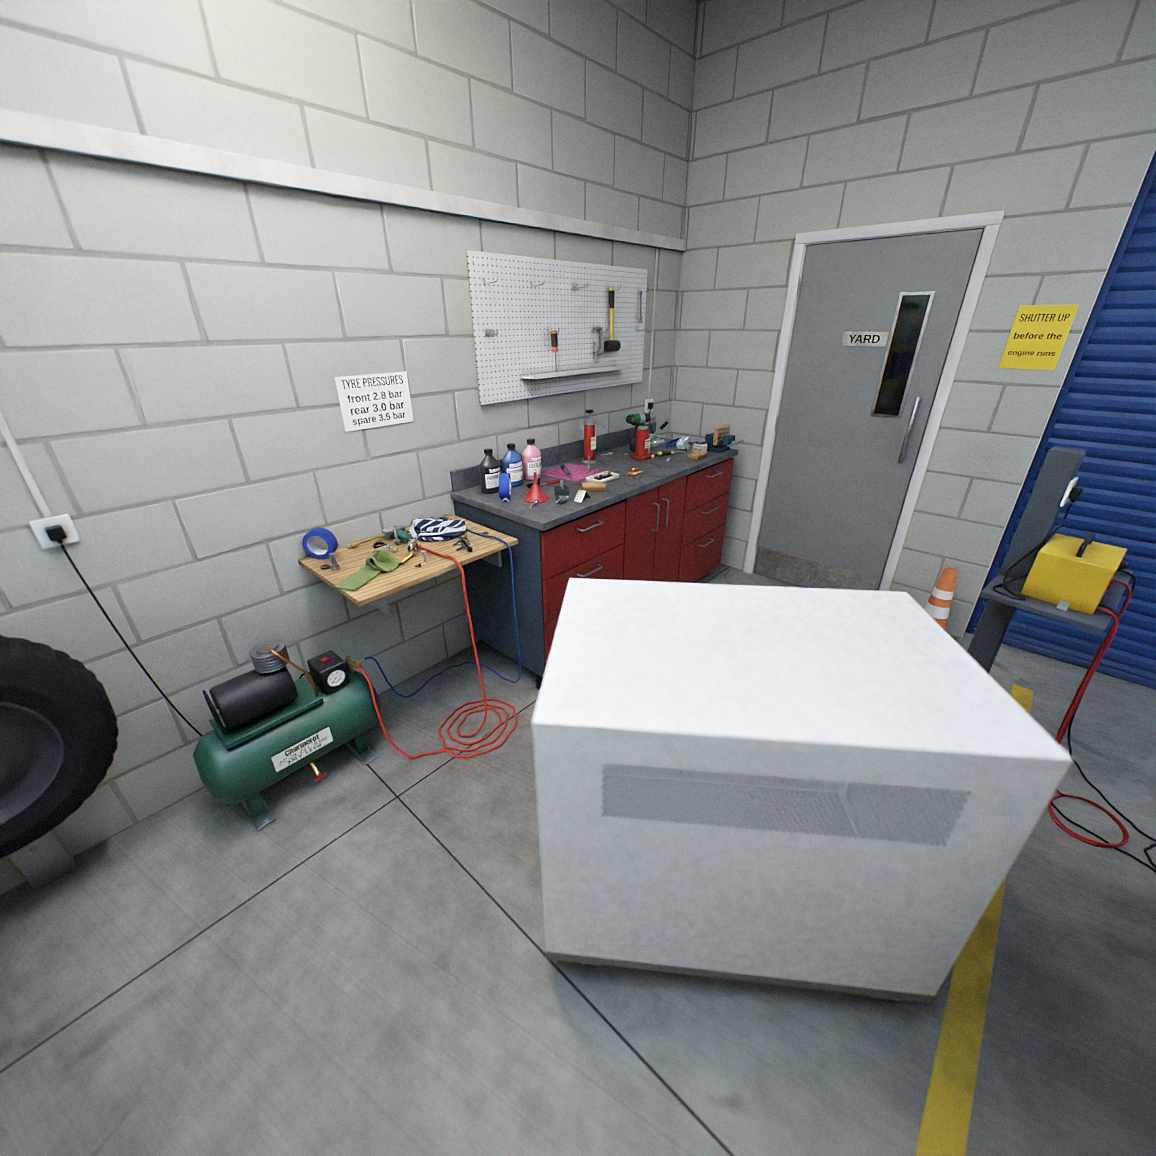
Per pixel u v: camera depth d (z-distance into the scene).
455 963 1.432
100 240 1.356
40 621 1.489
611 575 2.550
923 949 1.168
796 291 2.829
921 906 1.103
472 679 2.570
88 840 1.742
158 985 1.389
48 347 1.344
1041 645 2.715
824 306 2.773
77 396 1.410
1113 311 2.186
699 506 3.046
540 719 0.989
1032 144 2.085
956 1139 1.117
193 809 1.893
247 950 1.465
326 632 2.167
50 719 1.379
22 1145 1.120
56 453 1.412
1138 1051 1.250
